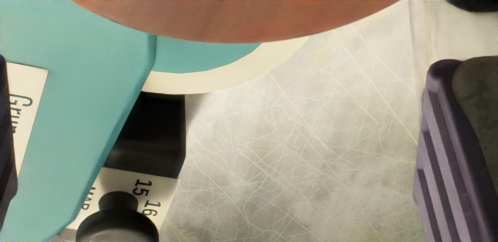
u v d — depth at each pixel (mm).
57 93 349
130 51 340
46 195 379
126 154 373
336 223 469
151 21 225
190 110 419
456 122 95
